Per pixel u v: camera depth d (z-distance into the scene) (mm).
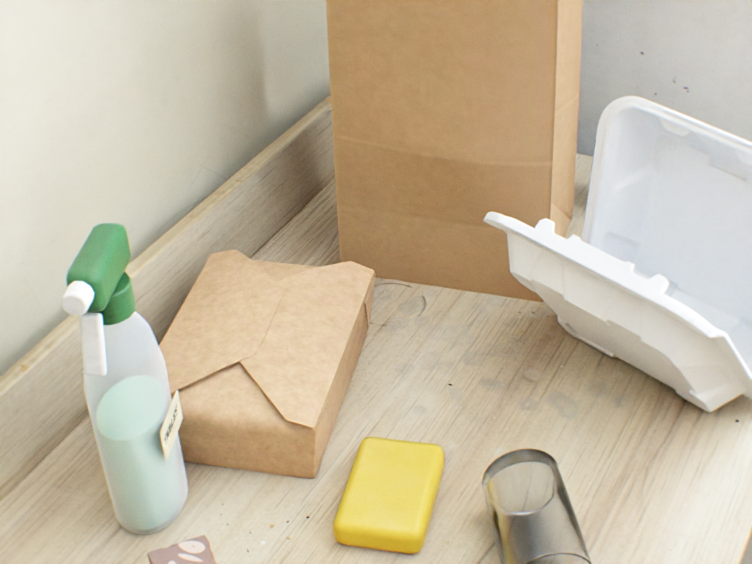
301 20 1257
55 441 969
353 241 1148
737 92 1282
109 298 771
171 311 1087
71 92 948
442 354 1059
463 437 968
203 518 900
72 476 941
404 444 926
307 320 984
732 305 1023
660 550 853
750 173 967
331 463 948
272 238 1227
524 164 1036
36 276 965
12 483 927
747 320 1019
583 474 925
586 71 1361
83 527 893
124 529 891
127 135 1033
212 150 1164
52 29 906
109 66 985
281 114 1269
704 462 928
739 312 1020
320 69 1322
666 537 863
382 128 1061
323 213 1264
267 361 938
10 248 926
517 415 987
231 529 890
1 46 859
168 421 856
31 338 977
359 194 1116
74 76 946
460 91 1012
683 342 851
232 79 1164
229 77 1158
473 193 1067
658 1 1270
